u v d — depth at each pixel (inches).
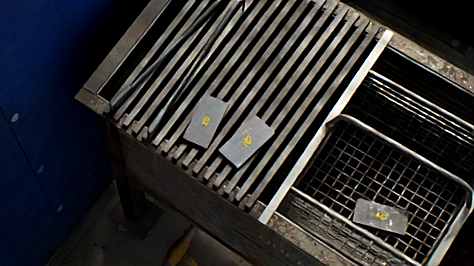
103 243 115.22
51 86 81.08
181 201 88.37
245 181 72.58
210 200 81.28
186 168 73.67
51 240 109.79
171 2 79.14
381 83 76.13
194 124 74.03
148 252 114.39
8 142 80.74
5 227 93.03
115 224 115.89
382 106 79.12
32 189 93.36
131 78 76.18
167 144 74.05
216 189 72.91
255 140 73.18
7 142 80.55
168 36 77.32
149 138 74.65
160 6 78.58
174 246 93.59
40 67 76.60
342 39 79.39
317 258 70.52
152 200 111.99
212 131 73.71
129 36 77.89
